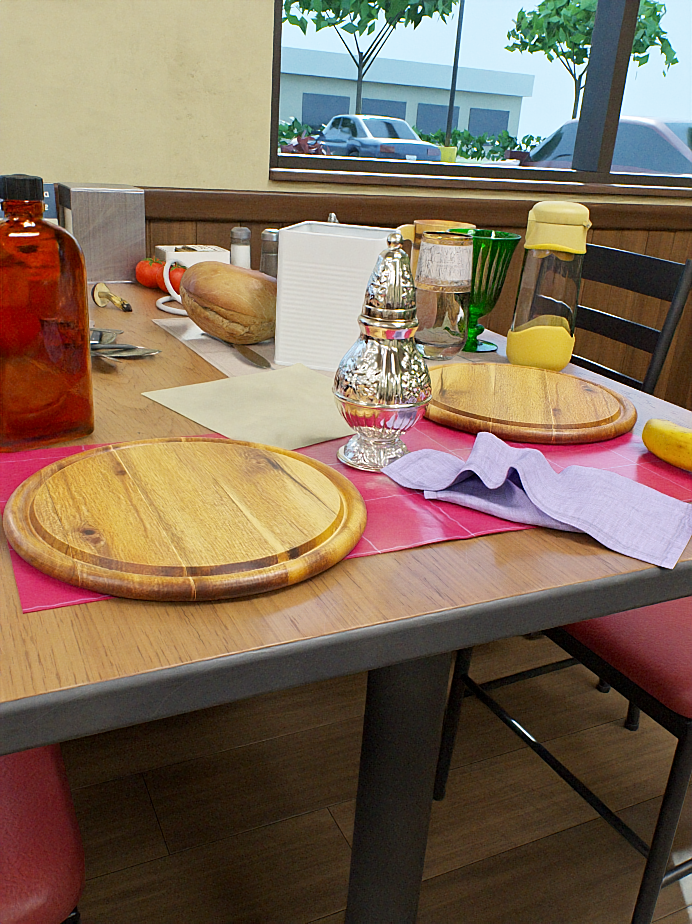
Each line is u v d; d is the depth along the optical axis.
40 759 0.733
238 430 0.769
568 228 0.960
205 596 0.488
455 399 0.855
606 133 2.031
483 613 0.517
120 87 1.476
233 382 0.909
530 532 0.614
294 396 0.876
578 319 1.610
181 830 1.279
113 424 0.767
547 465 0.683
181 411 0.810
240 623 0.477
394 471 0.680
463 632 0.515
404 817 0.808
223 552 0.520
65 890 0.627
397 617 0.494
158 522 0.552
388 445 0.707
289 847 1.263
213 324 1.038
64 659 0.435
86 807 1.309
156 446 0.678
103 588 0.487
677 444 0.736
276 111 1.675
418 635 0.500
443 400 0.849
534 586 0.540
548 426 0.801
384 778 0.794
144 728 1.485
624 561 0.581
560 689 1.673
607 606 0.566
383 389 0.664
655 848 0.966
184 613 0.483
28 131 1.440
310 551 0.540
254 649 0.456
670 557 0.589
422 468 0.691
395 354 0.669
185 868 1.215
